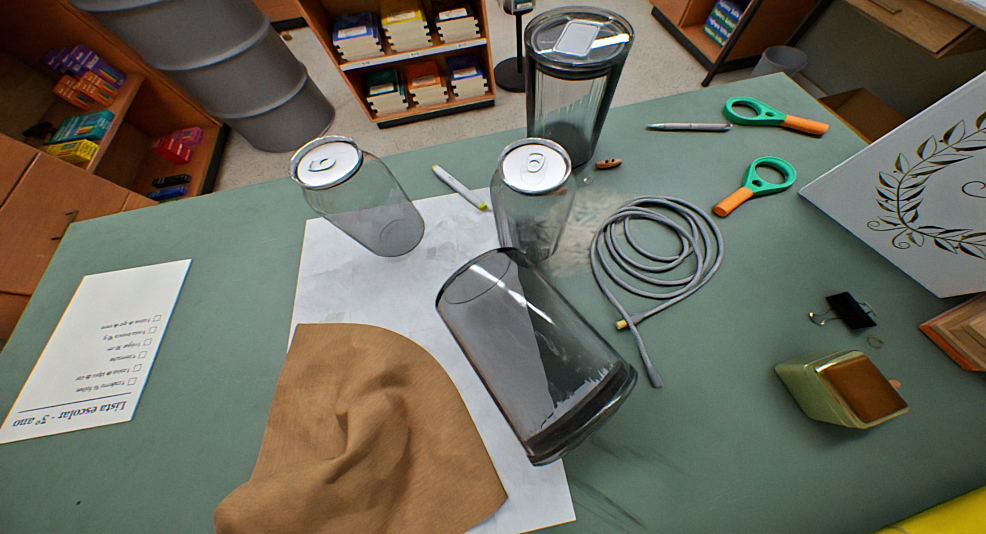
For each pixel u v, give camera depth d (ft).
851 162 1.053
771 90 1.563
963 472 0.807
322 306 1.108
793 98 1.527
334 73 7.007
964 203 0.873
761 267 1.107
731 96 1.555
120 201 3.839
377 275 1.158
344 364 0.990
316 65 7.196
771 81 1.597
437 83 5.392
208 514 0.836
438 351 1.014
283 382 0.965
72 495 0.871
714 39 6.293
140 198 4.074
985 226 0.860
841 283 1.065
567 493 0.821
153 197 4.831
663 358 0.975
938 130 0.850
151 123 5.398
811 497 0.797
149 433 0.938
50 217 3.184
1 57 3.994
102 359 1.048
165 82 4.902
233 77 4.474
